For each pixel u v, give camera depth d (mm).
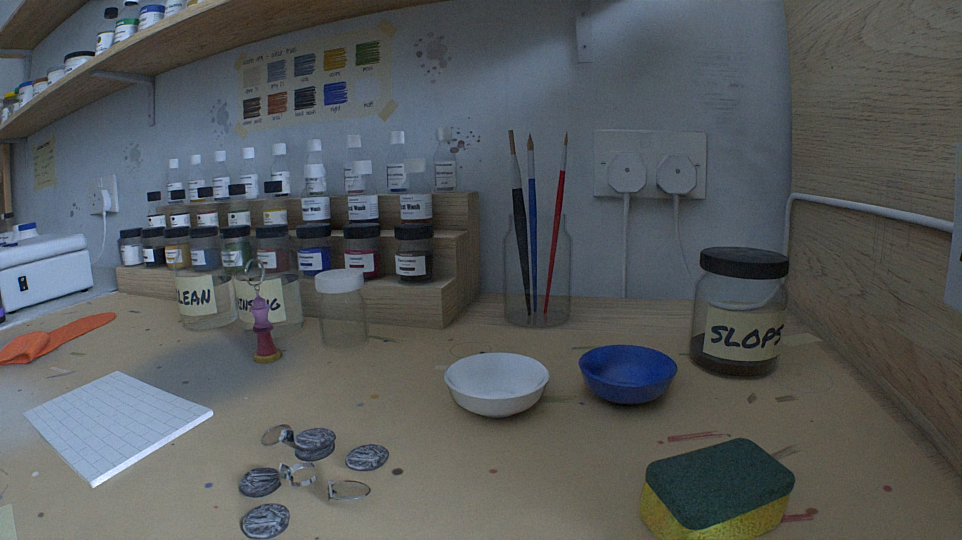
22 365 312
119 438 228
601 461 238
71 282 591
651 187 538
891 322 259
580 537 181
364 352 406
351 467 234
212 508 189
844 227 343
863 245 308
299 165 669
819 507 169
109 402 271
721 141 511
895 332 252
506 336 443
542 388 284
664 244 556
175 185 687
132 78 667
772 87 478
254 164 692
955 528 109
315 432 262
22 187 987
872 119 279
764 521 159
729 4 469
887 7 220
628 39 515
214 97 691
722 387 311
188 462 224
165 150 746
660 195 537
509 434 272
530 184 488
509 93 568
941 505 130
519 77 560
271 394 319
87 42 777
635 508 197
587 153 558
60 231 928
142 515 171
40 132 900
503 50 558
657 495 175
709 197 529
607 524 188
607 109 540
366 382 346
